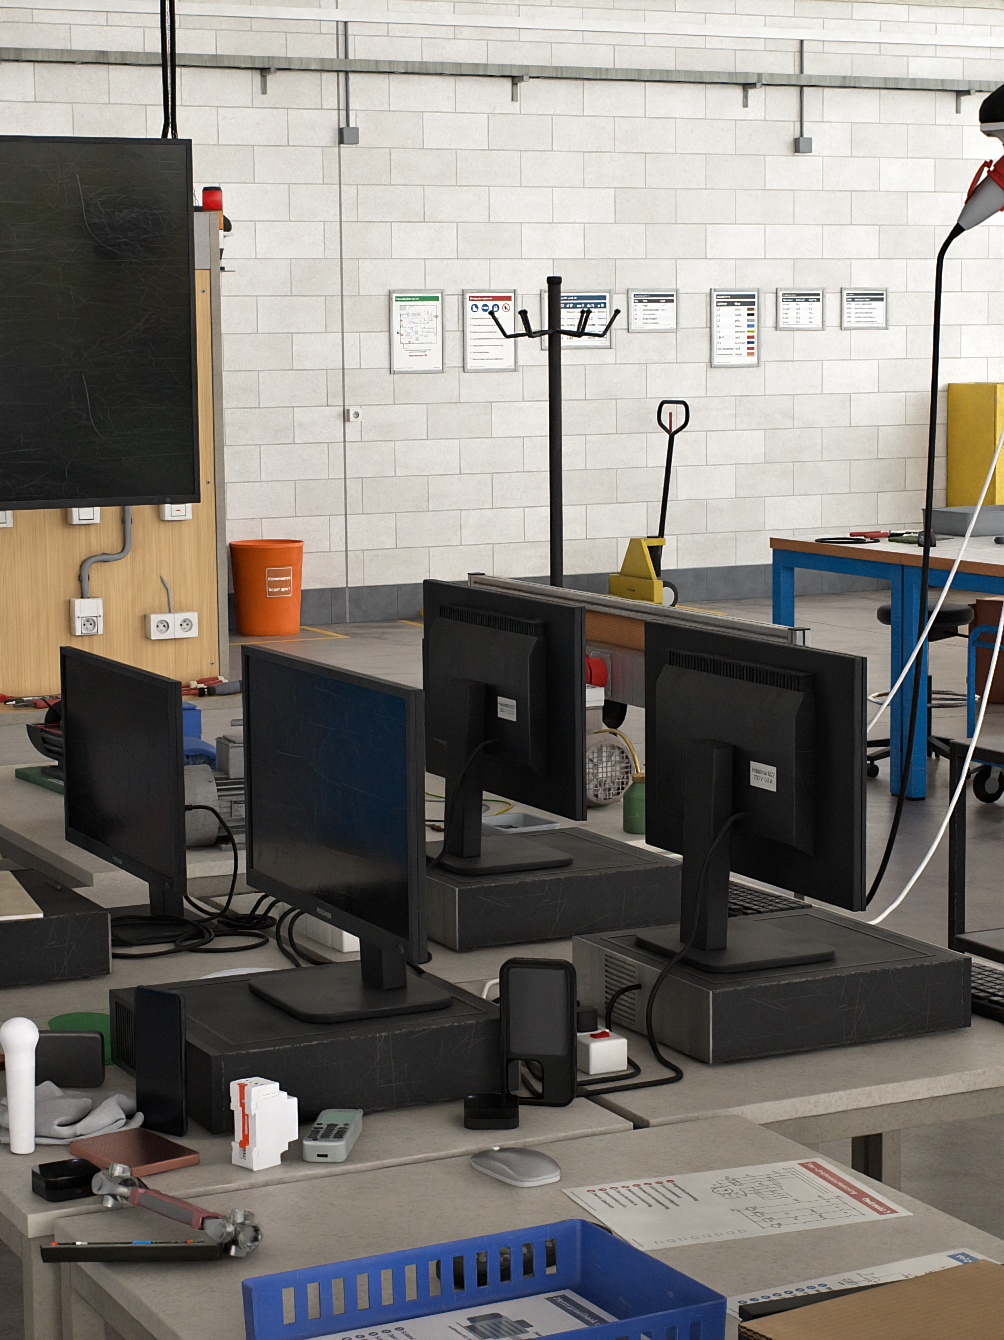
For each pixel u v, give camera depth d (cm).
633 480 1637.3
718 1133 311.8
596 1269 259.6
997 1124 578.8
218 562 808.2
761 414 1670.8
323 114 1528.8
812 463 1690.1
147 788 405.6
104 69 1472.4
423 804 309.8
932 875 838.4
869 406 1703.7
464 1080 324.6
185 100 1493.6
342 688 325.3
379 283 1553.8
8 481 633.2
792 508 1687.2
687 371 1645.5
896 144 1692.4
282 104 1517.8
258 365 1527.6
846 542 1001.9
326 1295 250.0
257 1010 330.6
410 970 350.2
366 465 1561.9
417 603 1584.6
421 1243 275.6
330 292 1541.6
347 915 327.5
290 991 334.7
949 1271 230.6
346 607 1565.7
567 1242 261.5
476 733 415.4
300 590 1514.7
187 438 650.8
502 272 1586.1
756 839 353.1
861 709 333.4
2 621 782.2
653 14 1610.9
